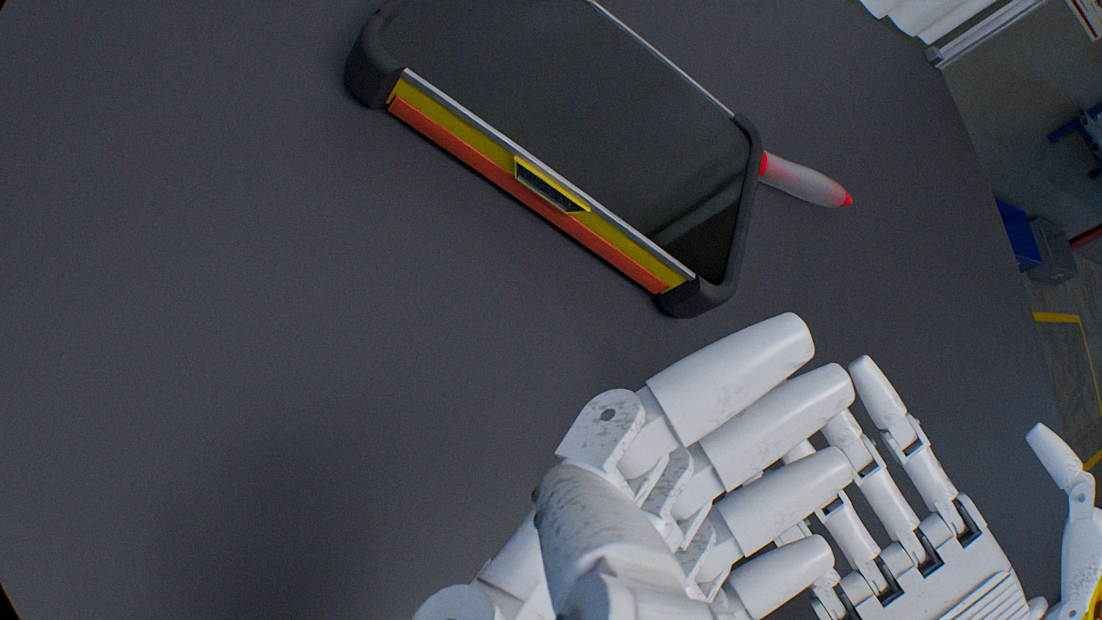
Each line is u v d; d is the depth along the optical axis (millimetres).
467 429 284
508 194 340
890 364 481
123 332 220
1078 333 3505
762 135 491
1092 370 3504
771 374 118
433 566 254
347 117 305
